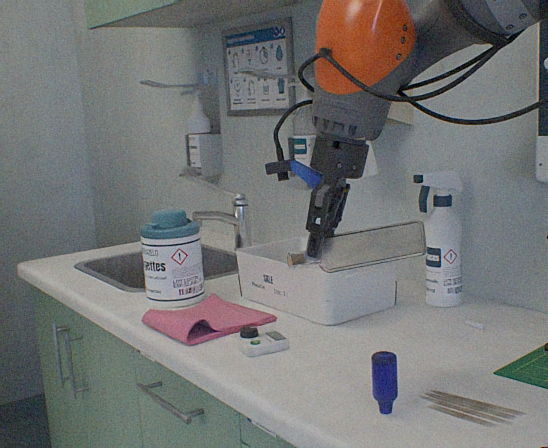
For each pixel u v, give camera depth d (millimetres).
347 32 895
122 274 1969
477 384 993
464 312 1311
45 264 1918
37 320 1987
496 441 832
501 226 1329
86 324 1638
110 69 2710
